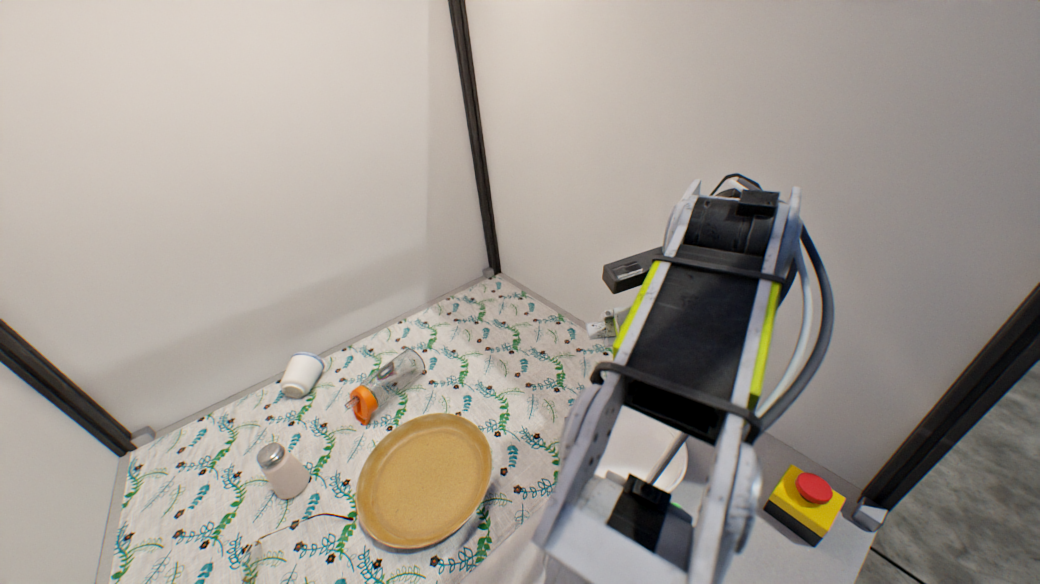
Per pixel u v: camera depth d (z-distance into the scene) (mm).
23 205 585
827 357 539
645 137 624
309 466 710
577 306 980
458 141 995
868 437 540
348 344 1009
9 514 511
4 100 538
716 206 263
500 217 1107
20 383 633
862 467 565
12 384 617
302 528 616
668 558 173
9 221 583
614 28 590
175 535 629
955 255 396
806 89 436
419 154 943
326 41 737
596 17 606
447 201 1046
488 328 1004
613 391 190
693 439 677
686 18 504
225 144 704
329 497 655
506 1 745
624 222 736
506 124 904
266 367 915
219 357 842
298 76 731
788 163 480
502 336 970
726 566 147
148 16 588
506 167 978
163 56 614
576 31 646
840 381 539
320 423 793
